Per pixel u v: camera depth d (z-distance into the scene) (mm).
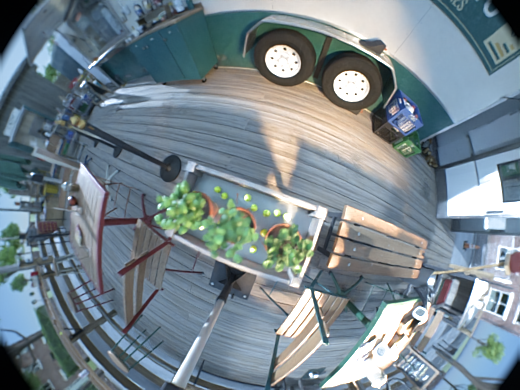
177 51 677
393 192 1097
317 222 476
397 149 1110
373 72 581
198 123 1168
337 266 600
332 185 1102
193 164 483
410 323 250
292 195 1094
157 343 891
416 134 911
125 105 1261
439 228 1040
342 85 931
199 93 1215
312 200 1090
